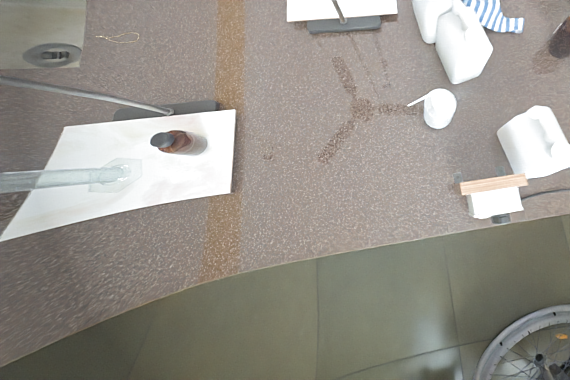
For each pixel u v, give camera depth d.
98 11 0.922
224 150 0.798
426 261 1.580
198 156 0.793
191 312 1.504
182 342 1.481
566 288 1.571
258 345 1.473
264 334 1.482
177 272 0.751
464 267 1.579
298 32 0.929
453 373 1.463
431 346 1.484
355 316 1.505
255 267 0.754
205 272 0.750
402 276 1.558
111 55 0.889
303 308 1.508
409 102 0.881
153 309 1.511
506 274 1.577
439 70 0.911
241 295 1.518
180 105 0.834
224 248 0.764
